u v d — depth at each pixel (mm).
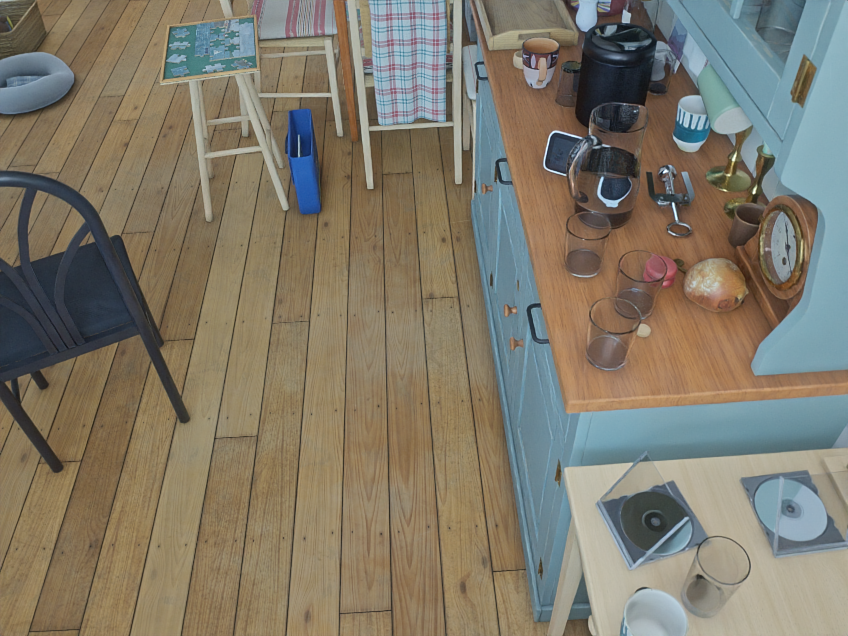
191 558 1891
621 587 1047
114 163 3192
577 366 1157
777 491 1139
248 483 2042
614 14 2035
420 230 2790
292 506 1987
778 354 1095
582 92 1596
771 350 1087
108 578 1859
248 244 2770
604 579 1057
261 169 3115
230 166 3139
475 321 2446
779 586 1038
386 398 2234
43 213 2958
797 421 1211
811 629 994
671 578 1053
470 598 1792
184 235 2822
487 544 1890
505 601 1784
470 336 2400
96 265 1993
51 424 2209
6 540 1942
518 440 1929
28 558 1904
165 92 3618
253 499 2006
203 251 2751
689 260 1320
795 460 1182
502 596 1793
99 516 1985
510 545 1886
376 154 3160
